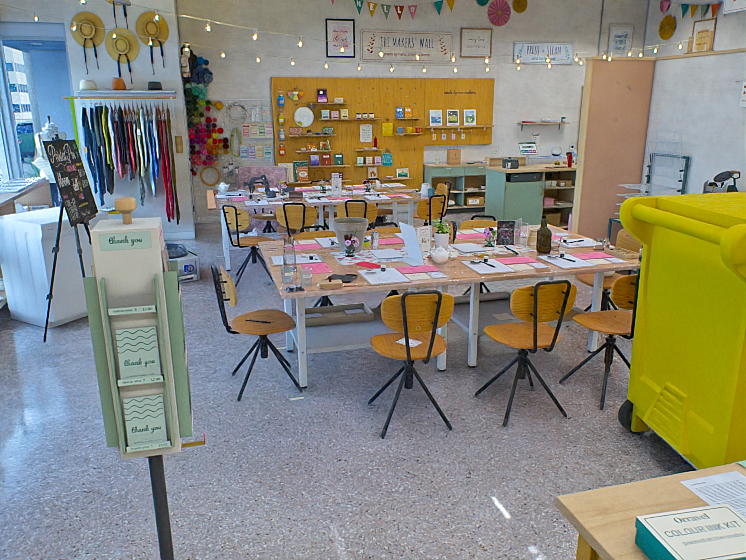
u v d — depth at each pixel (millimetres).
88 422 3486
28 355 4434
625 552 1235
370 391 3845
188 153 8863
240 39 8899
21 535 2568
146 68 7615
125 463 3083
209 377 4056
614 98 6316
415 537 2543
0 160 7468
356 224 4088
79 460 3111
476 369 4156
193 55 8678
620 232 4747
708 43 5709
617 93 6309
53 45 8731
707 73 5696
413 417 3521
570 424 3434
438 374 4082
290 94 9206
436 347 3337
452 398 3747
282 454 3154
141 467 3048
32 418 3534
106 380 1737
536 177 8078
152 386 1764
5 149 7402
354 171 9814
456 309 4558
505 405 3656
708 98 5707
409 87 9683
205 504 2761
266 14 8901
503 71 10077
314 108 9384
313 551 2466
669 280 2882
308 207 5602
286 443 3257
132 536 2558
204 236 8467
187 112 8962
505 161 8102
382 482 2915
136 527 2613
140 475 2982
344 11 9172
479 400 3719
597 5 10197
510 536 2545
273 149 9443
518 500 2777
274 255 4136
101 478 2959
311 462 3082
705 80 5724
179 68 7737
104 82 7534
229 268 6684
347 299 5675
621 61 6224
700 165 5861
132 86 7628
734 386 2460
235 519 2660
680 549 1154
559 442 3252
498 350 4476
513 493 2827
